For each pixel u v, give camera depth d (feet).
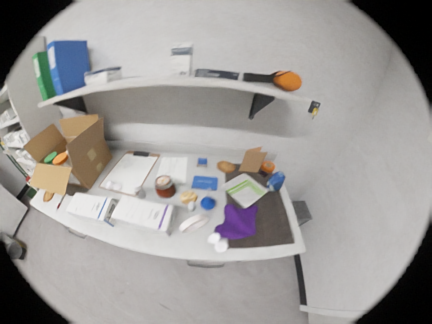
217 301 2.277
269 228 1.494
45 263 1.574
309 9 0.630
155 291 2.314
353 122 1.824
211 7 0.845
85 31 0.784
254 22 0.975
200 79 1.048
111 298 1.762
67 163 1.487
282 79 1.082
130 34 1.042
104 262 2.600
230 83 1.066
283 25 0.937
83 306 1.151
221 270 3.059
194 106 1.947
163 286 2.483
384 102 1.122
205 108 1.969
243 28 1.060
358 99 1.462
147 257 3.101
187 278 2.784
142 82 1.041
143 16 0.863
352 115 1.724
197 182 1.939
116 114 1.997
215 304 2.199
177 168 2.204
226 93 1.781
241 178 2.134
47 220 2.838
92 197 1.281
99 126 1.638
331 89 1.487
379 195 1.320
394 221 0.861
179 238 1.332
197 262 3.211
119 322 1.199
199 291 2.499
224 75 1.195
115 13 0.716
